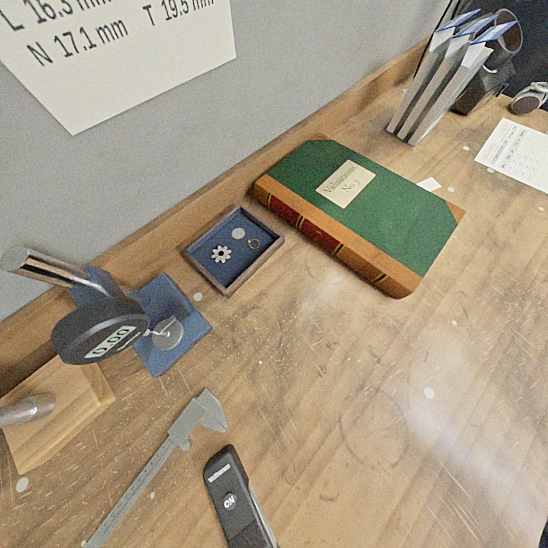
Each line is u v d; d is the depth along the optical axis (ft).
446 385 0.813
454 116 1.500
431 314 0.925
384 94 1.622
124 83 0.546
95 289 0.576
